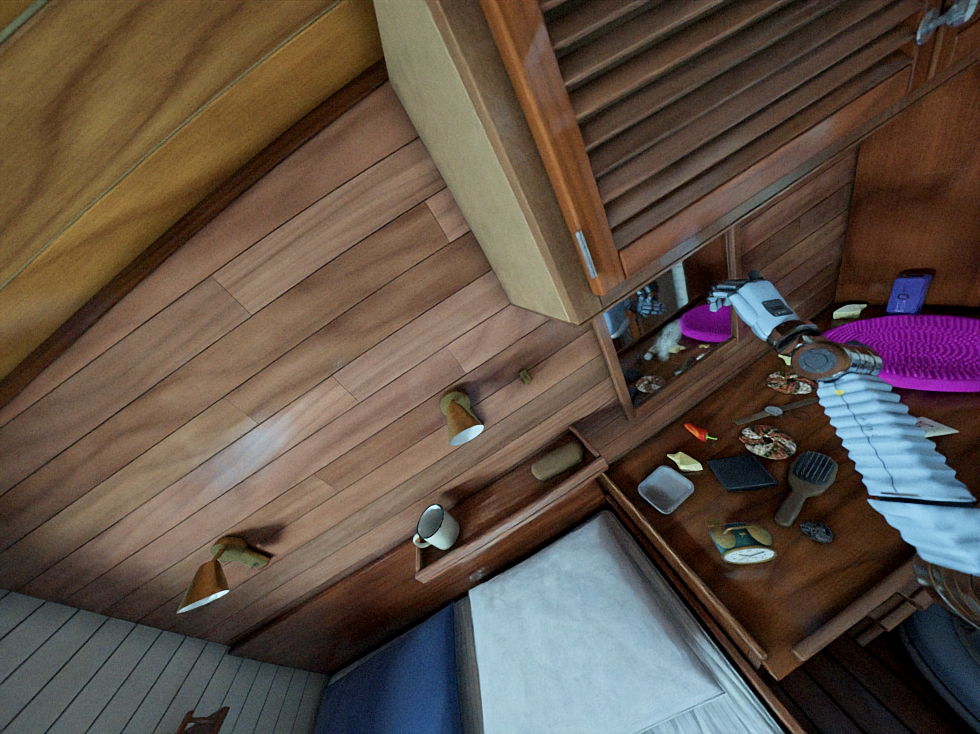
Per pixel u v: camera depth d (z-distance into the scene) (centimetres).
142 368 38.7
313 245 39.1
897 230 61.7
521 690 51.3
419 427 56.8
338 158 35.8
